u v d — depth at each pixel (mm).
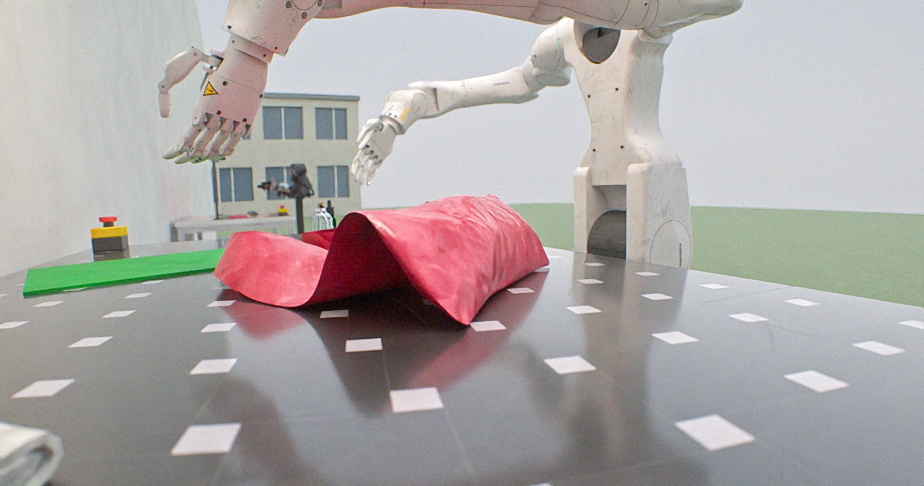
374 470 153
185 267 632
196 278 559
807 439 156
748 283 455
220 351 279
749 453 151
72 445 161
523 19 600
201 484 142
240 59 487
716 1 574
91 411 191
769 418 175
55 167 1024
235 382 230
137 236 1903
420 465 156
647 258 809
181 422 184
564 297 415
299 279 444
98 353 271
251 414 194
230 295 451
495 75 1255
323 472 152
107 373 238
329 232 628
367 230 378
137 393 212
